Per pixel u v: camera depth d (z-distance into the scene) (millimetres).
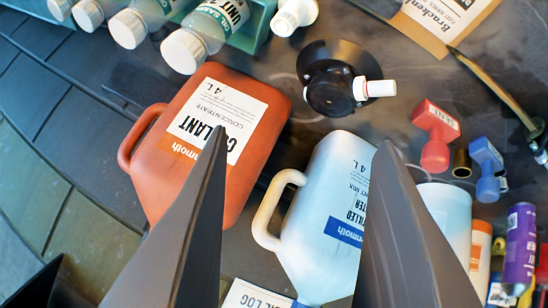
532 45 97
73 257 324
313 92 246
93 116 421
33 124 364
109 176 398
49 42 428
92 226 358
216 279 75
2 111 334
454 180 322
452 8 124
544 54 92
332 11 192
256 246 438
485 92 172
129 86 429
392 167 65
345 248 285
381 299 61
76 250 331
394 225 61
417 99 236
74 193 364
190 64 183
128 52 398
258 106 313
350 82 228
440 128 220
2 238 260
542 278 253
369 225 77
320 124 371
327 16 199
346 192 310
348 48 216
